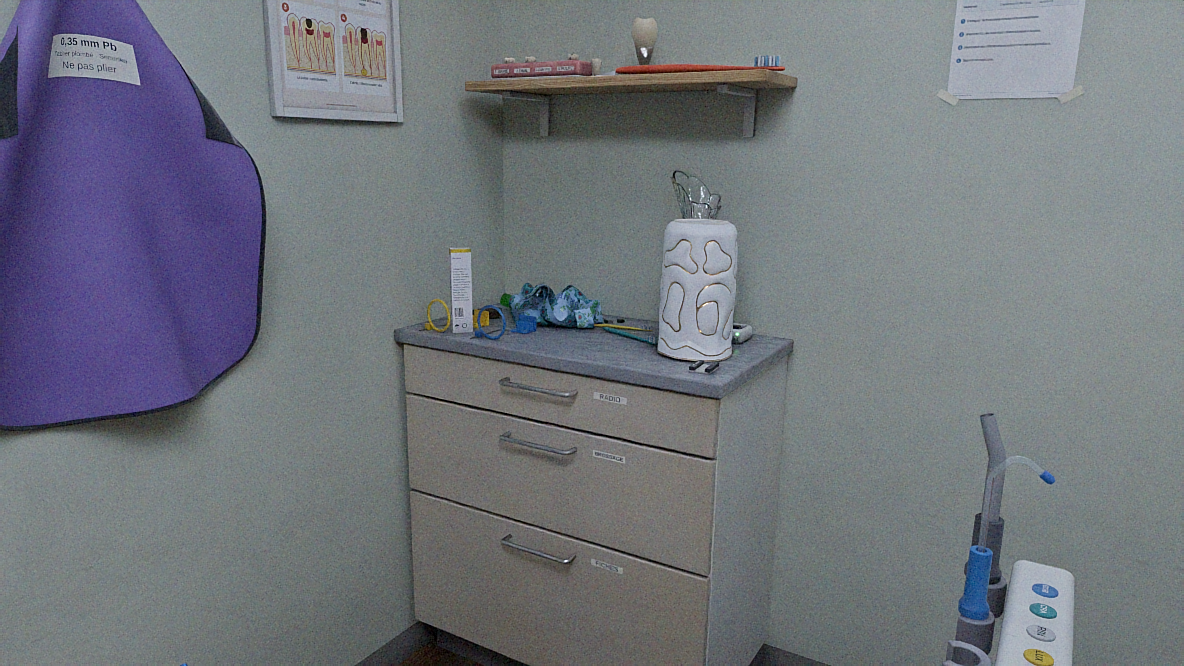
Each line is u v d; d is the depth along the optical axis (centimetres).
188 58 135.5
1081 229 147.8
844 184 168.1
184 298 138.5
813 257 174.4
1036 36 145.6
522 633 183.1
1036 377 156.3
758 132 175.5
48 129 116.1
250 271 143.3
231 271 142.3
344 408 175.5
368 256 175.8
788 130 172.0
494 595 185.4
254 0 144.5
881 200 164.9
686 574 157.2
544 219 208.9
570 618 174.7
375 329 180.4
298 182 157.6
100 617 134.8
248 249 141.4
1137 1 137.3
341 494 178.0
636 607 164.9
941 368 165.0
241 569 157.8
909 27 156.2
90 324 123.7
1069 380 153.4
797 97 169.7
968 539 168.7
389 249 180.9
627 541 162.9
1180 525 148.5
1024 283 154.3
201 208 136.0
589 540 167.9
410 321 189.8
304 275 161.7
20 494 121.7
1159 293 143.5
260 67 147.3
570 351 166.2
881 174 164.0
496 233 213.6
